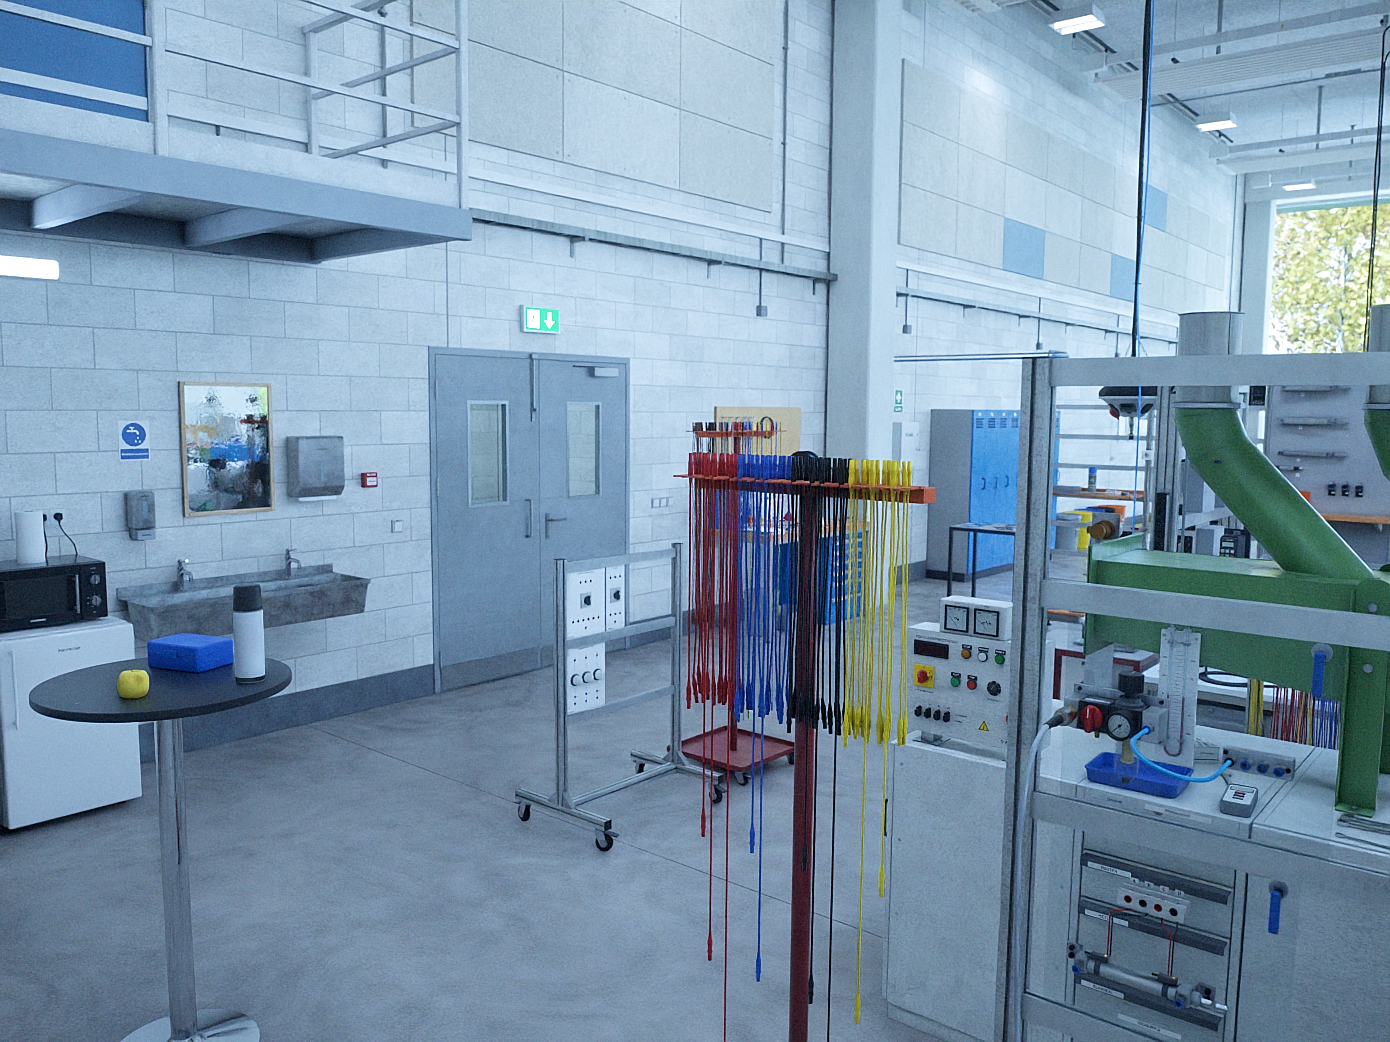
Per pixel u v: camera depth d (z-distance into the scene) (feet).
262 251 18.732
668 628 28.088
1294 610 4.525
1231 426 9.422
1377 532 24.298
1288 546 9.107
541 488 24.343
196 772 17.528
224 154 13.795
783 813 16.017
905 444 35.889
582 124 24.345
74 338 16.694
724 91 28.051
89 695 9.033
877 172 31.263
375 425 20.955
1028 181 42.706
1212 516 18.841
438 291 21.845
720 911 12.861
